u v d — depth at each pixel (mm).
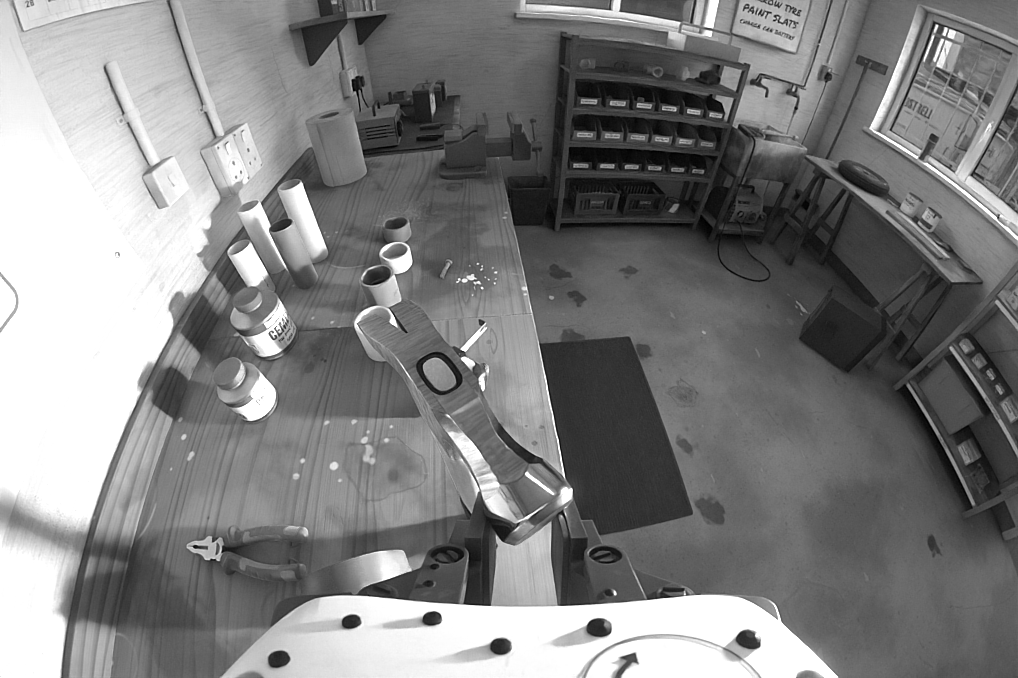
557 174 2324
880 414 1360
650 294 1948
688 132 1953
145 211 417
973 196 1053
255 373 438
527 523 97
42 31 152
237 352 546
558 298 1919
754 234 2276
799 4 1339
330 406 484
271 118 793
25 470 179
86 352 290
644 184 2353
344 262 707
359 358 543
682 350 1680
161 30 358
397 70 1695
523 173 2299
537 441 455
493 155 967
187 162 505
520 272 679
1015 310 747
